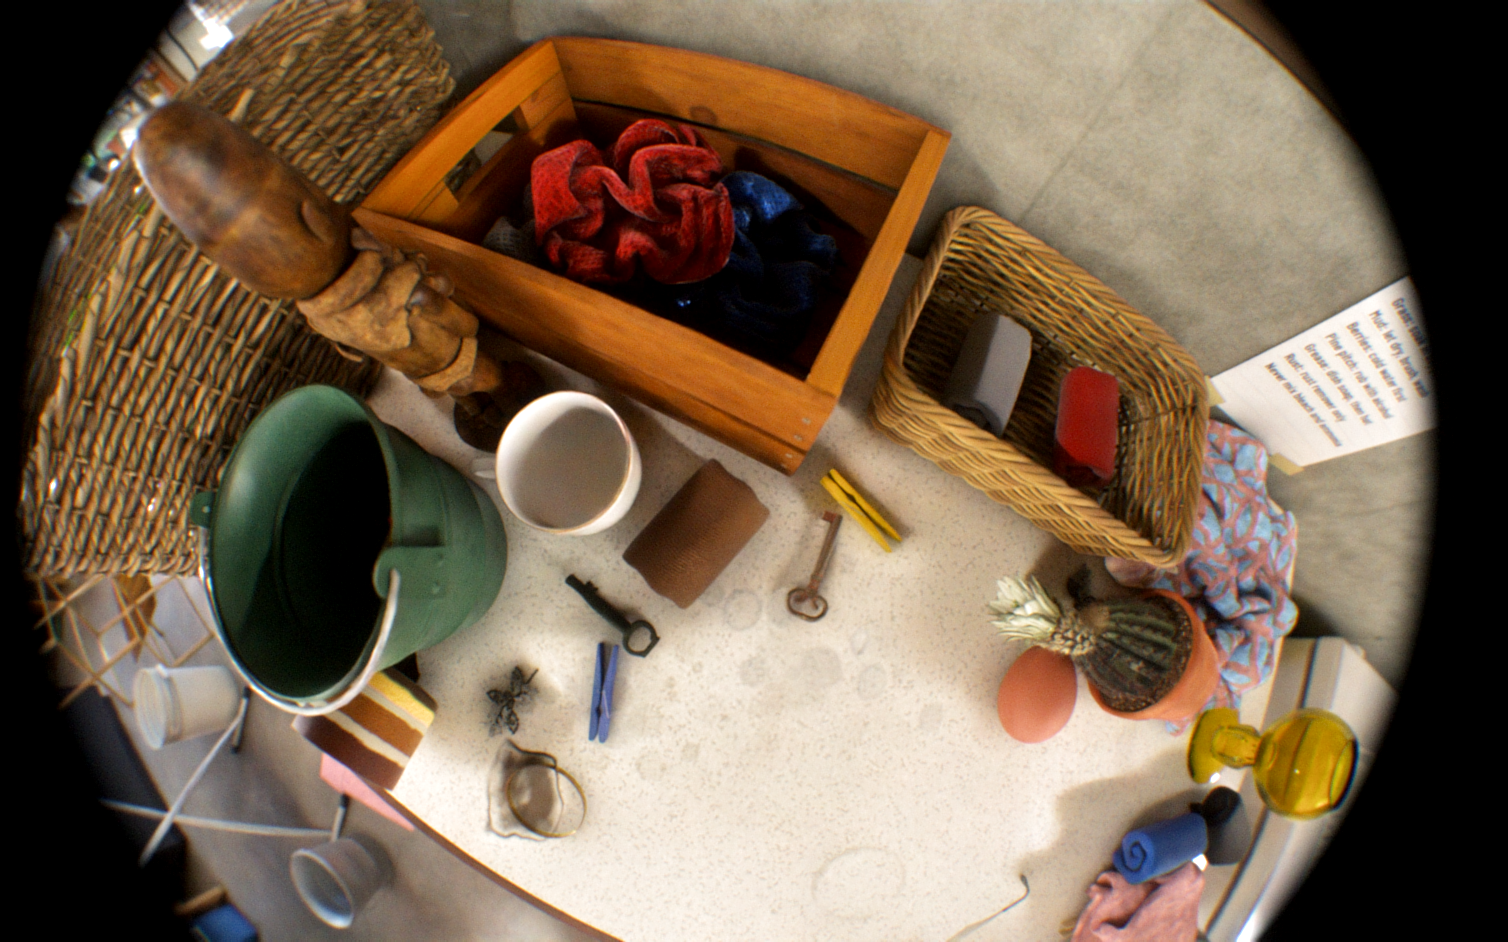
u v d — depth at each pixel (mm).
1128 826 241
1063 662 243
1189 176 167
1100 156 201
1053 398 327
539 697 287
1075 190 236
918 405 231
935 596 301
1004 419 272
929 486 319
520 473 283
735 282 320
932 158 225
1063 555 304
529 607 303
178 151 58
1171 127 151
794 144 299
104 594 1098
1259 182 133
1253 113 105
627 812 267
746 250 314
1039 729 228
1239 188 146
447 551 200
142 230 104
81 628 1033
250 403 225
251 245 97
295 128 163
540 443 299
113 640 1040
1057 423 299
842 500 309
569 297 203
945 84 220
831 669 291
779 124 286
